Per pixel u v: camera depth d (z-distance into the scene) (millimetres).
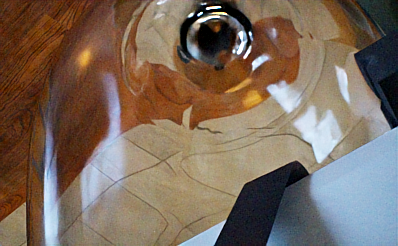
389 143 59
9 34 1883
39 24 1846
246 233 52
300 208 57
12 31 1874
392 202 51
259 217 54
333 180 58
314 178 62
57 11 1809
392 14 566
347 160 61
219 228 63
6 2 1808
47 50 1906
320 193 58
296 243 53
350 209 53
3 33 1883
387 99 95
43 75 1973
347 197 55
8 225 2512
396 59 97
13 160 2252
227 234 54
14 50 1921
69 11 1804
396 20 570
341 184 57
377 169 56
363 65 104
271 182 62
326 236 52
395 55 98
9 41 1900
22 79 1995
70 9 1799
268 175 65
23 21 1846
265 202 57
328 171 61
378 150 59
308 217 56
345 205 54
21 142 2186
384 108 111
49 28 1851
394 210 50
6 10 1826
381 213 51
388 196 52
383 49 102
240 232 53
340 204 55
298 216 56
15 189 2358
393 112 96
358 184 56
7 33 1881
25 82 2001
